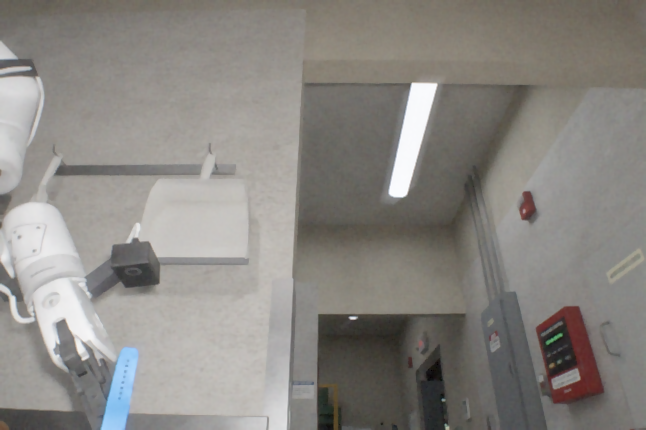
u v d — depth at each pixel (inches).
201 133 47.70
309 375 130.86
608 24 60.00
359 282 147.89
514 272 104.63
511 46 56.70
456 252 153.29
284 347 34.76
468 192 135.38
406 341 249.66
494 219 117.96
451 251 154.43
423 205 148.82
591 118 72.94
